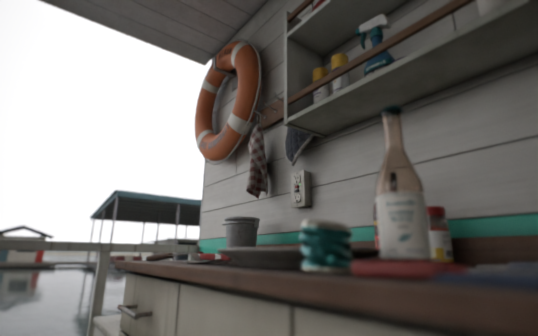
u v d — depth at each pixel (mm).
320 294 286
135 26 1712
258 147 1220
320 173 1033
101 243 1403
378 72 695
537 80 602
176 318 612
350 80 996
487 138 655
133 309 843
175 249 1596
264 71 1437
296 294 310
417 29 635
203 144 1588
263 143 1245
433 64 646
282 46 1350
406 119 813
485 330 182
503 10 511
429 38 800
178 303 619
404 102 806
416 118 791
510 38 567
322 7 894
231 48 1511
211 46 1868
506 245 578
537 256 540
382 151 856
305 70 1039
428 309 209
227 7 1573
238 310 445
